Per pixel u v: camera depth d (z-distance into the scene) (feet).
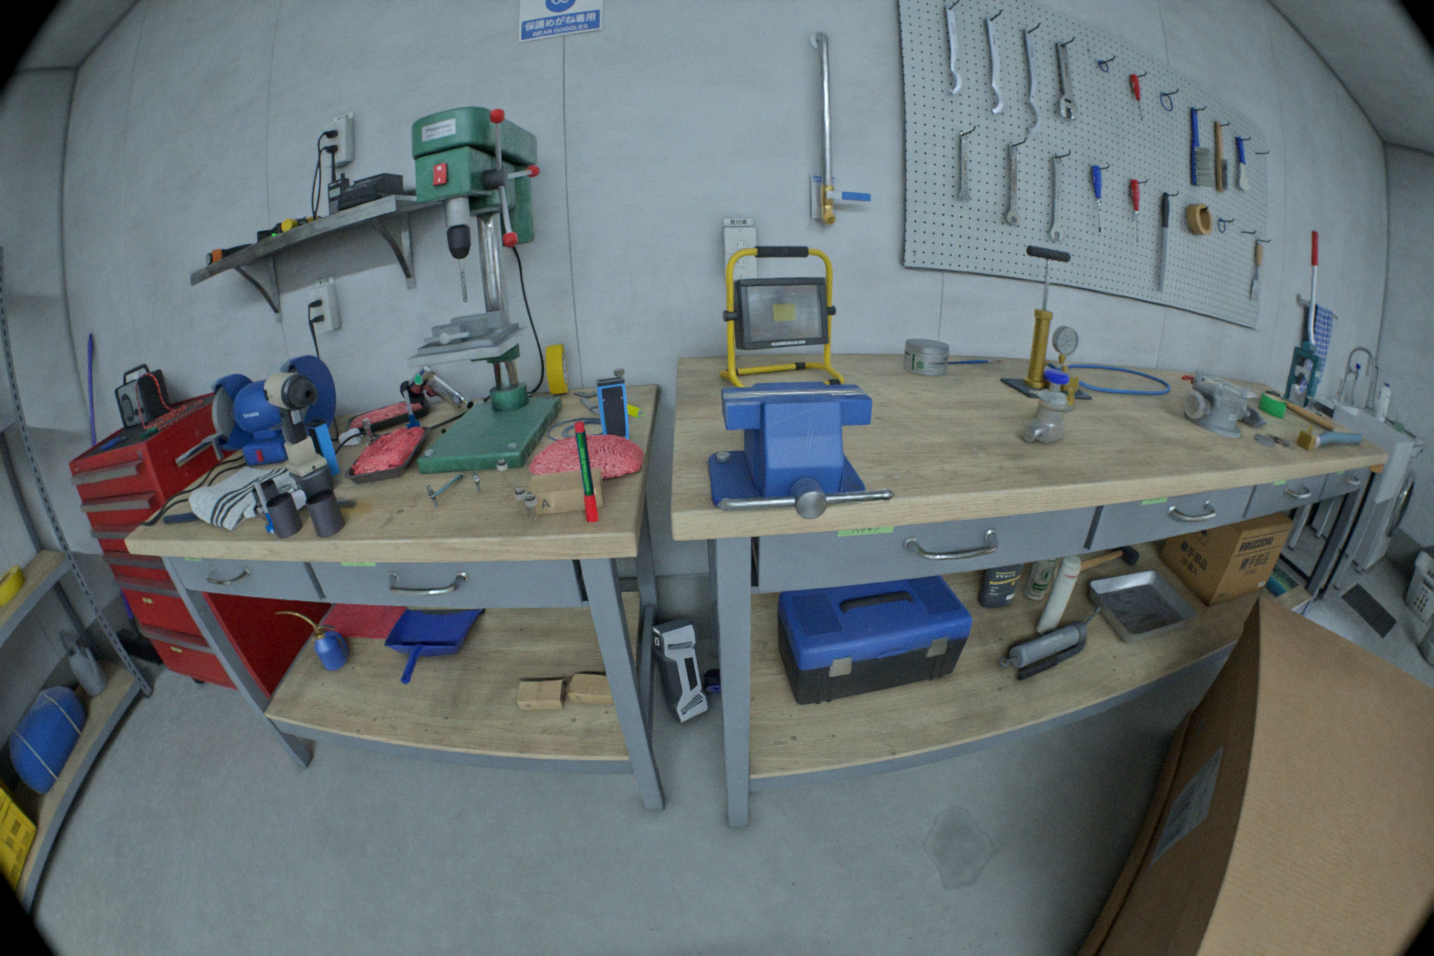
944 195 3.578
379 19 2.417
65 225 1.941
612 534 2.110
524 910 2.606
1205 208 3.346
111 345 3.043
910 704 3.461
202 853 1.981
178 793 2.381
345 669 3.587
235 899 1.782
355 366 3.851
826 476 1.632
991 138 3.340
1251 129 2.943
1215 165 3.263
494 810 3.367
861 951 2.367
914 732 3.225
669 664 4.142
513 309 3.831
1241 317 4.129
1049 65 2.968
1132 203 3.563
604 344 4.042
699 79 3.131
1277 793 1.245
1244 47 2.402
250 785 2.883
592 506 2.152
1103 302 4.118
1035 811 3.140
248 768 3.043
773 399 1.631
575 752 3.145
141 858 1.470
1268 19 1.973
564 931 2.501
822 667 3.349
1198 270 3.867
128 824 1.671
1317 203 3.312
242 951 1.388
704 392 3.145
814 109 3.295
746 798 3.149
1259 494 2.432
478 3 2.558
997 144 3.363
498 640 4.125
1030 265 3.866
